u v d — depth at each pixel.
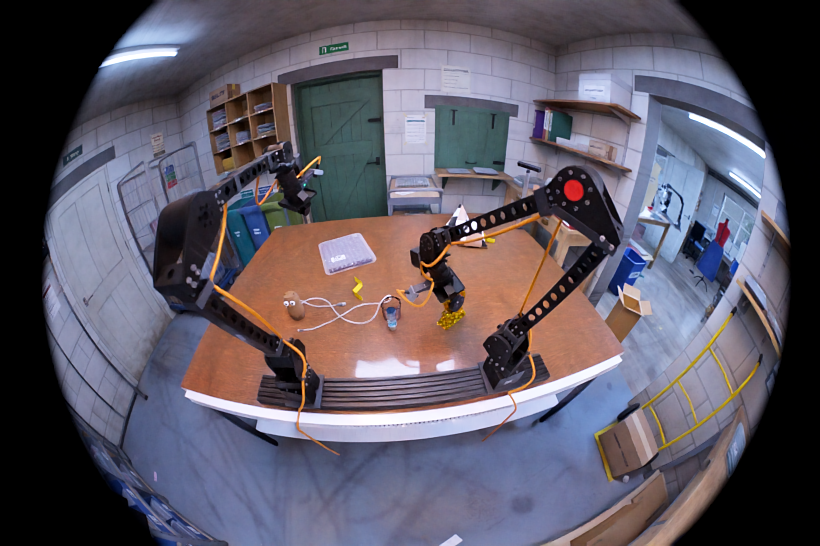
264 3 0.522
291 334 0.760
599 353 0.654
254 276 1.038
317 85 1.753
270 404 0.527
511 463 0.954
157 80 0.553
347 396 0.562
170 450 0.612
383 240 1.310
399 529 0.667
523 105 1.845
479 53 1.523
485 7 0.939
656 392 0.816
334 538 0.572
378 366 0.677
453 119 1.945
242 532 0.401
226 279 2.044
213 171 1.944
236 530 0.392
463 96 1.817
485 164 2.238
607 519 0.365
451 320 0.800
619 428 0.784
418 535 0.637
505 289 0.966
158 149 1.192
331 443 1.070
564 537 0.398
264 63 1.349
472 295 0.939
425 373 0.628
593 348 0.677
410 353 0.719
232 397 0.519
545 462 0.913
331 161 2.295
